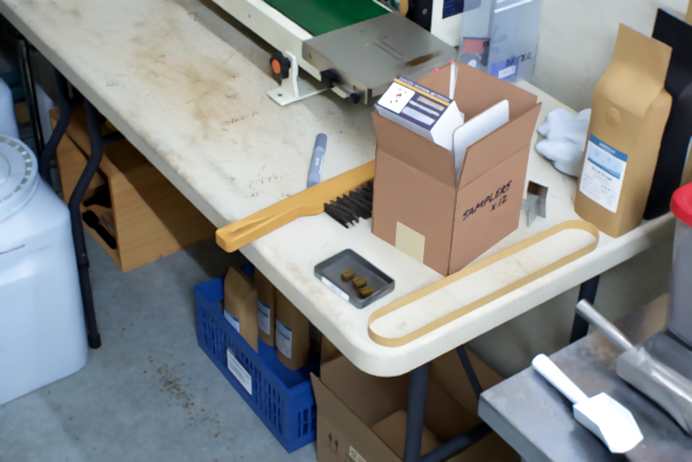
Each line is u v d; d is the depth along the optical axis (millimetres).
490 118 1411
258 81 1826
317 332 2568
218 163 1637
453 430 2354
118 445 2388
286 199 1536
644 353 1379
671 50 1441
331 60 1652
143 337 2653
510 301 1421
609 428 1299
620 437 1283
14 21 2030
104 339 2645
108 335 2656
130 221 2762
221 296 2579
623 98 1409
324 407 2226
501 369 2275
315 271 1430
